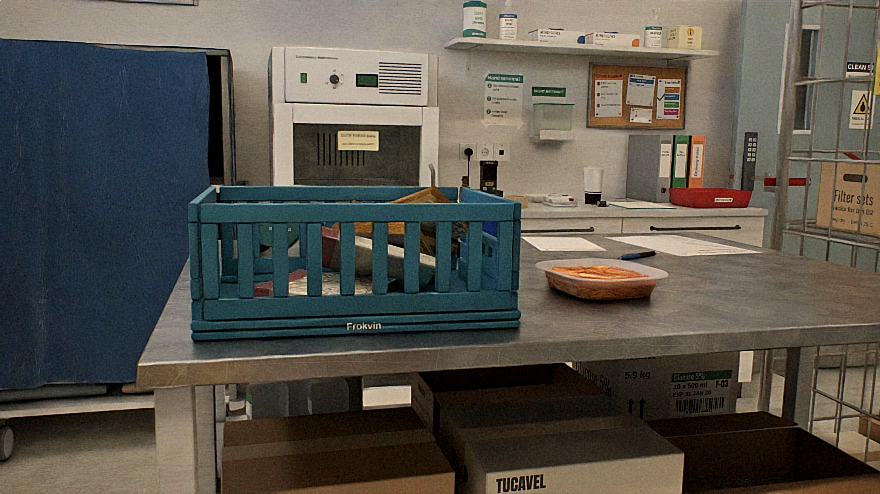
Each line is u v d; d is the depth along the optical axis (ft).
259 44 10.606
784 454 4.537
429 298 2.976
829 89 12.137
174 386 2.577
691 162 11.476
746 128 11.895
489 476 3.226
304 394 5.440
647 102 12.228
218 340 2.828
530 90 11.739
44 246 8.401
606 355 2.988
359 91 8.943
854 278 4.390
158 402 2.613
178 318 3.152
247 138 10.752
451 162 11.581
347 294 2.903
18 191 8.223
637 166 11.916
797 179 6.548
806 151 6.465
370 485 3.128
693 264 4.782
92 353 8.695
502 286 3.038
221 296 3.412
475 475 3.373
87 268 8.568
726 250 5.402
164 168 8.644
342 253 2.872
